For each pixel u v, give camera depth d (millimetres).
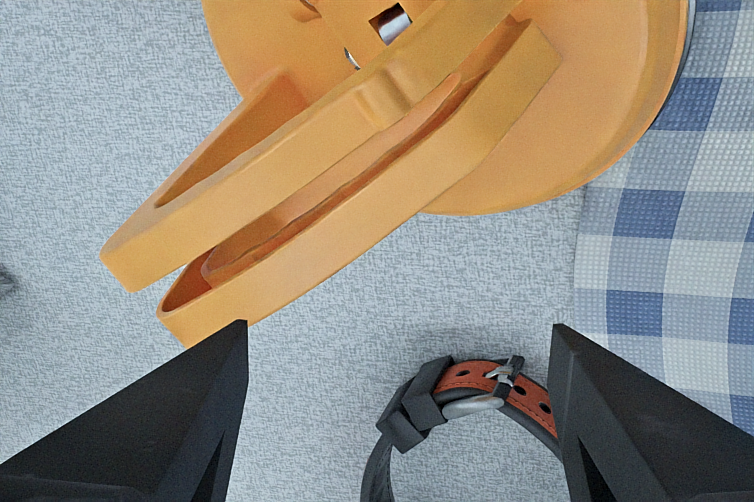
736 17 324
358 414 428
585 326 384
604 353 191
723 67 331
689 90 337
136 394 174
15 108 402
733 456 161
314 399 430
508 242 378
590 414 183
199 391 176
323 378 424
